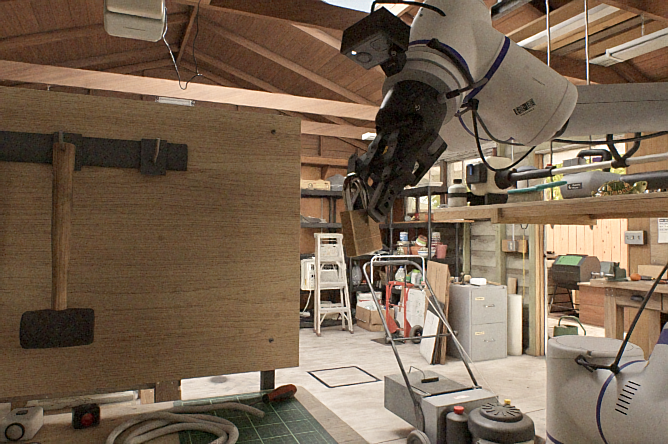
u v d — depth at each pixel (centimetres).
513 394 357.5
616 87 78.4
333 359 457.6
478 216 204.3
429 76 53.6
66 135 79.8
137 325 84.9
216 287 90.8
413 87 53.3
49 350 79.2
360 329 603.3
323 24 259.8
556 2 320.6
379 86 523.2
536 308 470.4
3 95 77.6
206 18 492.1
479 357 451.5
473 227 572.0
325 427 76.4
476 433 218.4
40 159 78.9
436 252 567.2
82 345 81.2
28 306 78.2
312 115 671.7
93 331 75.1
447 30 56.2
